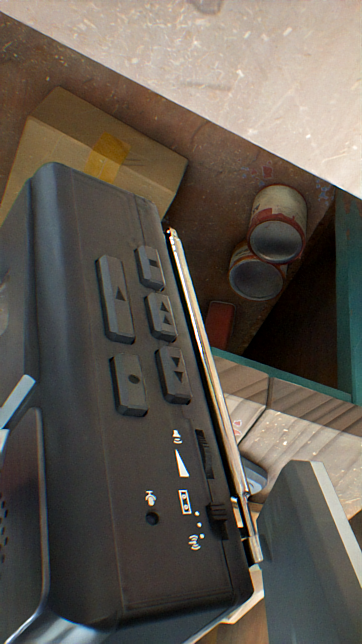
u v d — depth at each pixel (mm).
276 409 493
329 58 331
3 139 973
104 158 871
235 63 330
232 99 346
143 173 905
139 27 314
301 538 97
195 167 1028
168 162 968
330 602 84
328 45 325
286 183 1061
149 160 937
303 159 377
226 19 313
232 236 1145
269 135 364
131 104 938
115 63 327
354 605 84
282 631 96
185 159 1007
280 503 109
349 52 329
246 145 1001
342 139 368
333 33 321
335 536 96
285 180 1056
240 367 499
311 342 1125
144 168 915
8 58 877
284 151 373
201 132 980
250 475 534
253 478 537
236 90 342
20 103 929
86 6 305
